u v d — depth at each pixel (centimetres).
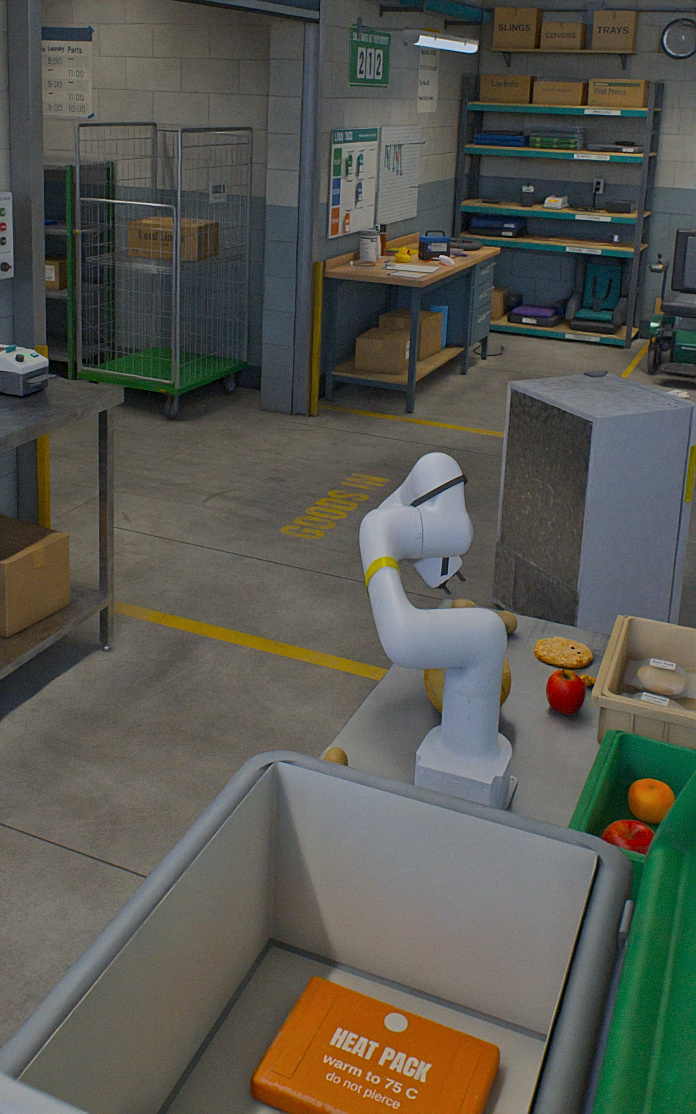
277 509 509.8
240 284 702.0
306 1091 107.5
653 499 380.1
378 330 709.9
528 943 116.4
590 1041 89.8
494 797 156.4
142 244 624.2
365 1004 118.0
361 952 124.9
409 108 779.2
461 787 155.7
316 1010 116.9
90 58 717.6
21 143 400.7
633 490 375.2
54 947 247.9
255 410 664.7
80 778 308.2
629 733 164.7
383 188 747.5
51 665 367.2
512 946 117.2
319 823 124.0
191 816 293.8
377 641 390.7
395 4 689.1
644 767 164.2
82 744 324.1
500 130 918.2
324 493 532.1
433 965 121.4
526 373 775.8
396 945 122.9
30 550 347.5
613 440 366.6
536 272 927.0
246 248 685.0
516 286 936.1
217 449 591.1
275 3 561.0
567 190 904.5
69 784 305.4
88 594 373.5
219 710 344.2
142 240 623.7
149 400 678.1
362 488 540.5
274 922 128.9
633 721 172.0
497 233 889.7
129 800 299.5
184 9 683.9
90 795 301.0
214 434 616.7
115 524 486.1
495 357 820.0
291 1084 108.2
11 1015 229.5
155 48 697.0
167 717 339.4
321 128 625.3
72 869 272.6
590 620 379.0
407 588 433.3
